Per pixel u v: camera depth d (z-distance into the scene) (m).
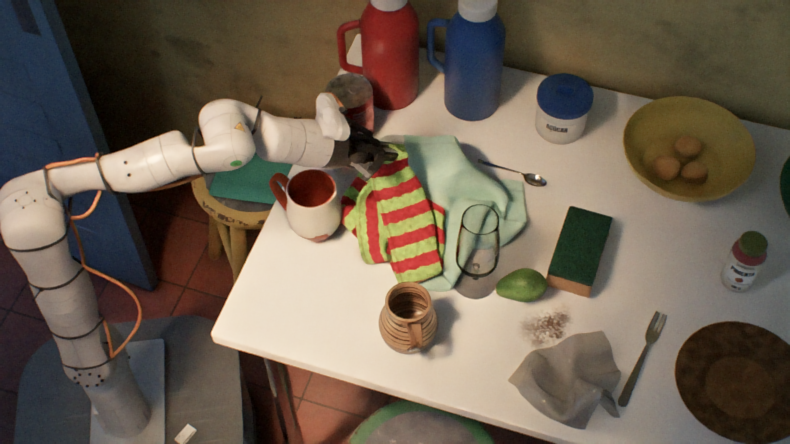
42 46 1.951
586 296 1.755
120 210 2.350
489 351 1.704
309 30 2.201
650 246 1.820
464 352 1.703
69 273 1.593
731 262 1.712
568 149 1.952
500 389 1.663
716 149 1.932
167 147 1.496
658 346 1.703
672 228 1.842
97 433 2.084
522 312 1.746
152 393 2.134
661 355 1.694
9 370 2.518
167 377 2.167
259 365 2.514
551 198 1.885
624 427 1.621
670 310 1.743
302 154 1.584
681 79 1.973
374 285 1.782
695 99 1.935
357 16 2.121
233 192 2.243
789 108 1.943
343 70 2.082
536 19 1.971
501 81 2.057
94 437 2.080
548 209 1.871
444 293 1.771
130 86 2.575
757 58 1.874
